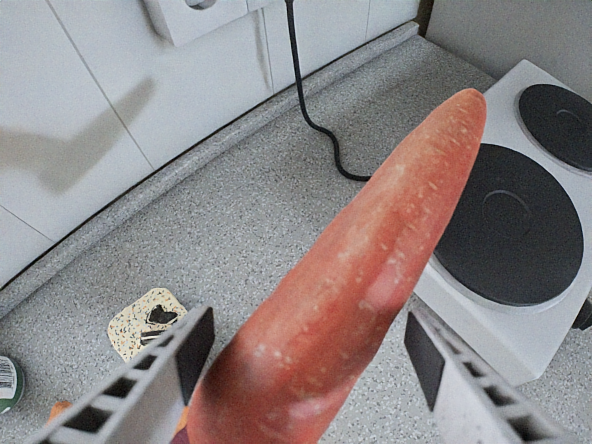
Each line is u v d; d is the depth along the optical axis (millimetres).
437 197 91
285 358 75
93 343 318
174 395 68
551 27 382
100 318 331
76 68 247
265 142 439
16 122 237
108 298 342
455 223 279
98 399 51
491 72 516
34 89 232
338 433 270
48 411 281
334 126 447
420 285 297
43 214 317
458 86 482
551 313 243
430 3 565
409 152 97
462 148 97
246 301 335
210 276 350
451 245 269
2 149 242
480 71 502
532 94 360
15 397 272
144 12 256
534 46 422
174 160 420
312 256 91
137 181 388
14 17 186
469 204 287
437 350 72
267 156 427
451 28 522
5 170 255
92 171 331
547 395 267
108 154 332
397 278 84
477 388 55
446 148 95
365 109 462
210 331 94
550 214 278
